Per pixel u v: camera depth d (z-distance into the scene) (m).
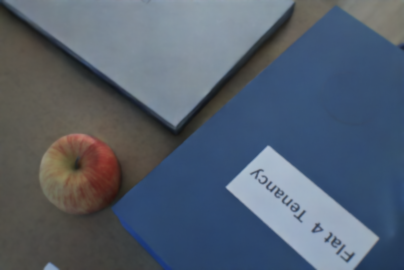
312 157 0.473
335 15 0.551
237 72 0.571
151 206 0.450
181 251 0.432
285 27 0.601
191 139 0.481
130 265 0.472
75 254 0.476
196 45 0.559
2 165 0.518
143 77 0.540
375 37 0.537
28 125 0.540
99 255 0.476
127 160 0.521
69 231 0.486
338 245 0.434
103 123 0.541
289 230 0.440
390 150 0.476
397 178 0.463
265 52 0.584
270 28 0.572
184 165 0.469
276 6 0.585
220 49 0.557
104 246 0.480
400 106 0.498
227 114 0.494
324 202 0.452
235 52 0.555
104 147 0.460
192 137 0.482
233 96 0.557
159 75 0.541
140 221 0.444
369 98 0.502
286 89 0.507
